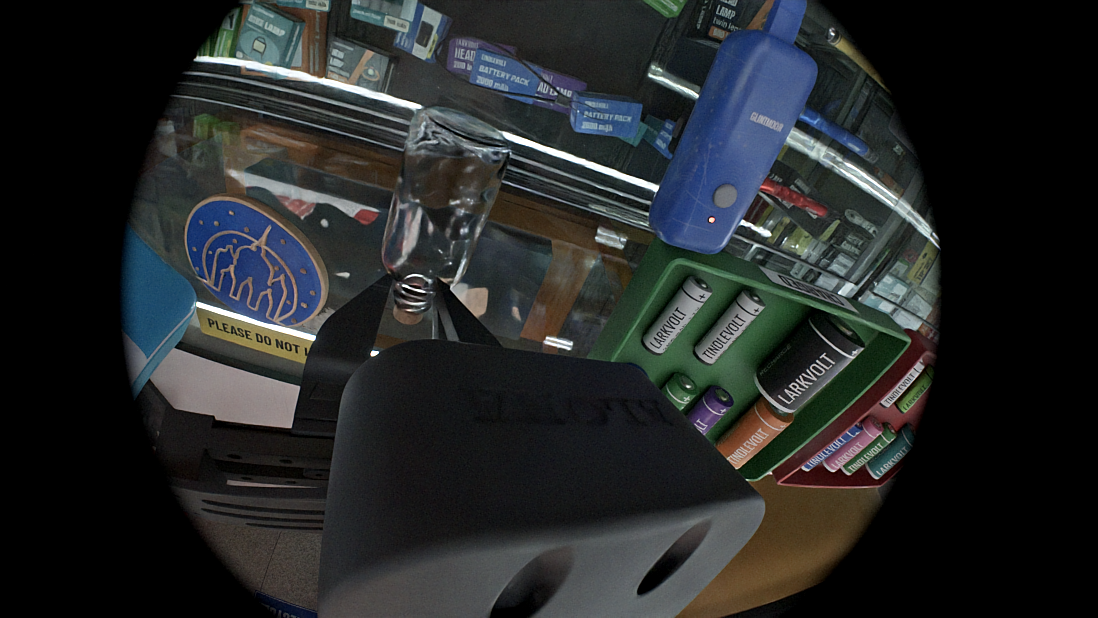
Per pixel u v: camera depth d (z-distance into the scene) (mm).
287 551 1174
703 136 120
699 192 127
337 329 123
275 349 230
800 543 732
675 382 223
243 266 183
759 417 237
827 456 272
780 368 204
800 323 208
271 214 168
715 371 232
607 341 201
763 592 701
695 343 217
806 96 106
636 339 216
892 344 199
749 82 105
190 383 420
